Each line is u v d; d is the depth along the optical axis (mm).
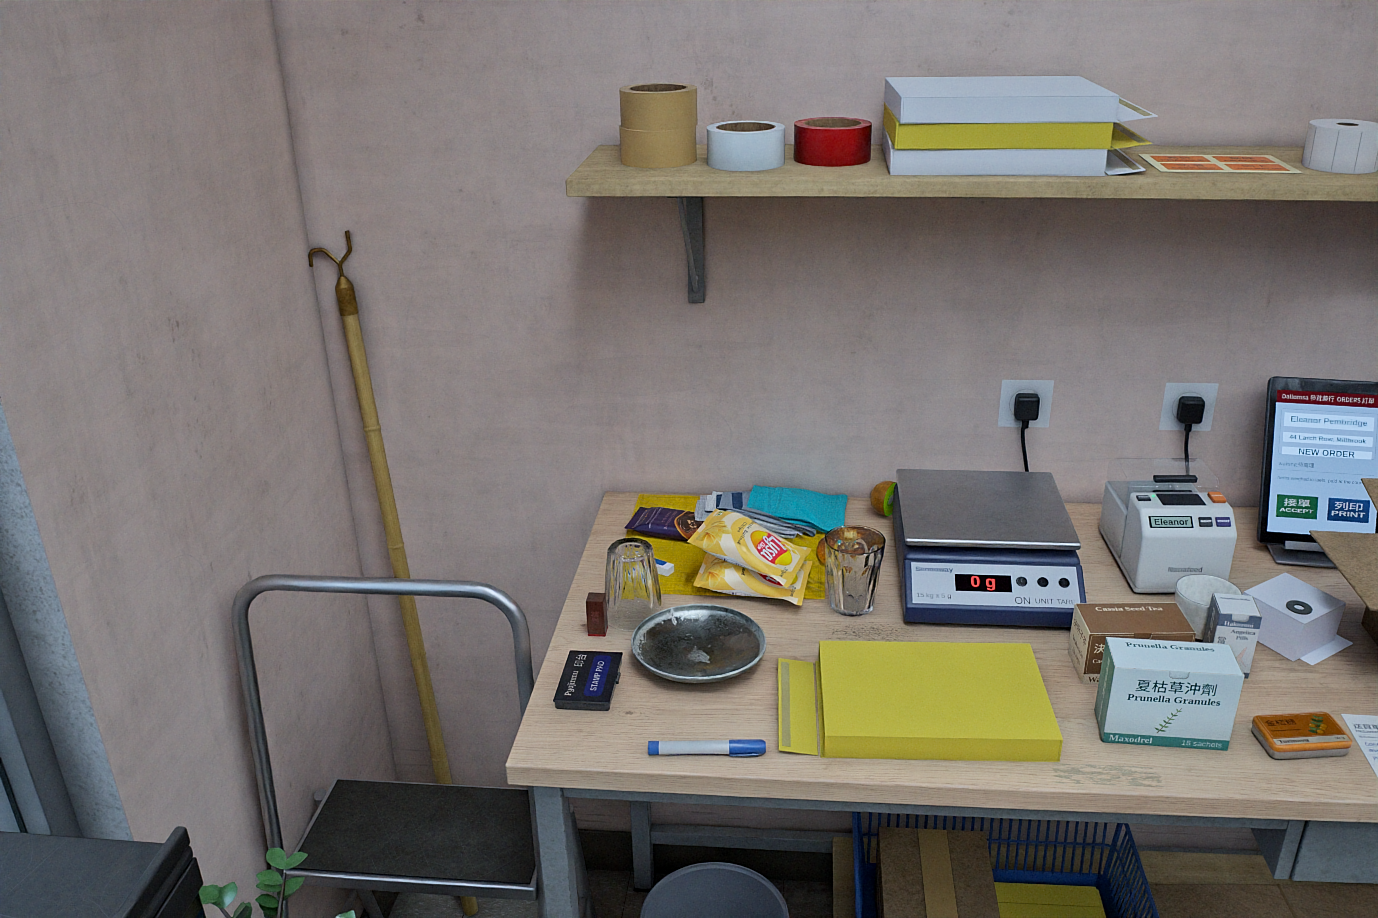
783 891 2249
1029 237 1701
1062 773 1285
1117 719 1315
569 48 1648
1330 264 1675
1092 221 1682
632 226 1750
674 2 1608
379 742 2164
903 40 1601
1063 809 1271
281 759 1752
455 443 1937
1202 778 1271
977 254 1719
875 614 1587
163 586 1416
